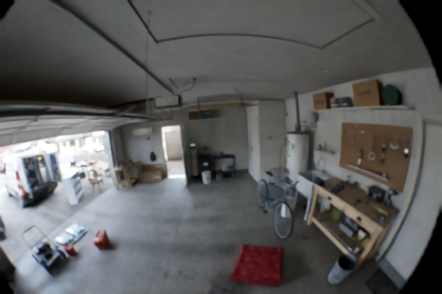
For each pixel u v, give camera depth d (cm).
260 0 44.5
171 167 698.1
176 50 101.0
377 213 73.1
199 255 182.8
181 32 75.6
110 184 485.1
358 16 24.6
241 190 399.2
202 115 490.5
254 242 197.9
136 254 176.4
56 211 243.0
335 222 159.0
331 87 187.2
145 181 518.6
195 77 176.6
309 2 35.4
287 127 383.1
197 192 411.5
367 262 65.4
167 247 199.9
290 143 278.1
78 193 360.0
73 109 116.2
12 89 40.0
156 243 208.1
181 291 117.5
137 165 524.4
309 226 200.1
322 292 70.5
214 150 536.3
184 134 511.4
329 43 69.2
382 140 93.3
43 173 295.3
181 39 83.4
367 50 50.5
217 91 270.7
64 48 49.2
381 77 75.1
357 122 141.4
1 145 61.1
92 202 333.4
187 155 540.1
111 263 145.5
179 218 286.5
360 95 110.1
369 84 89.4
